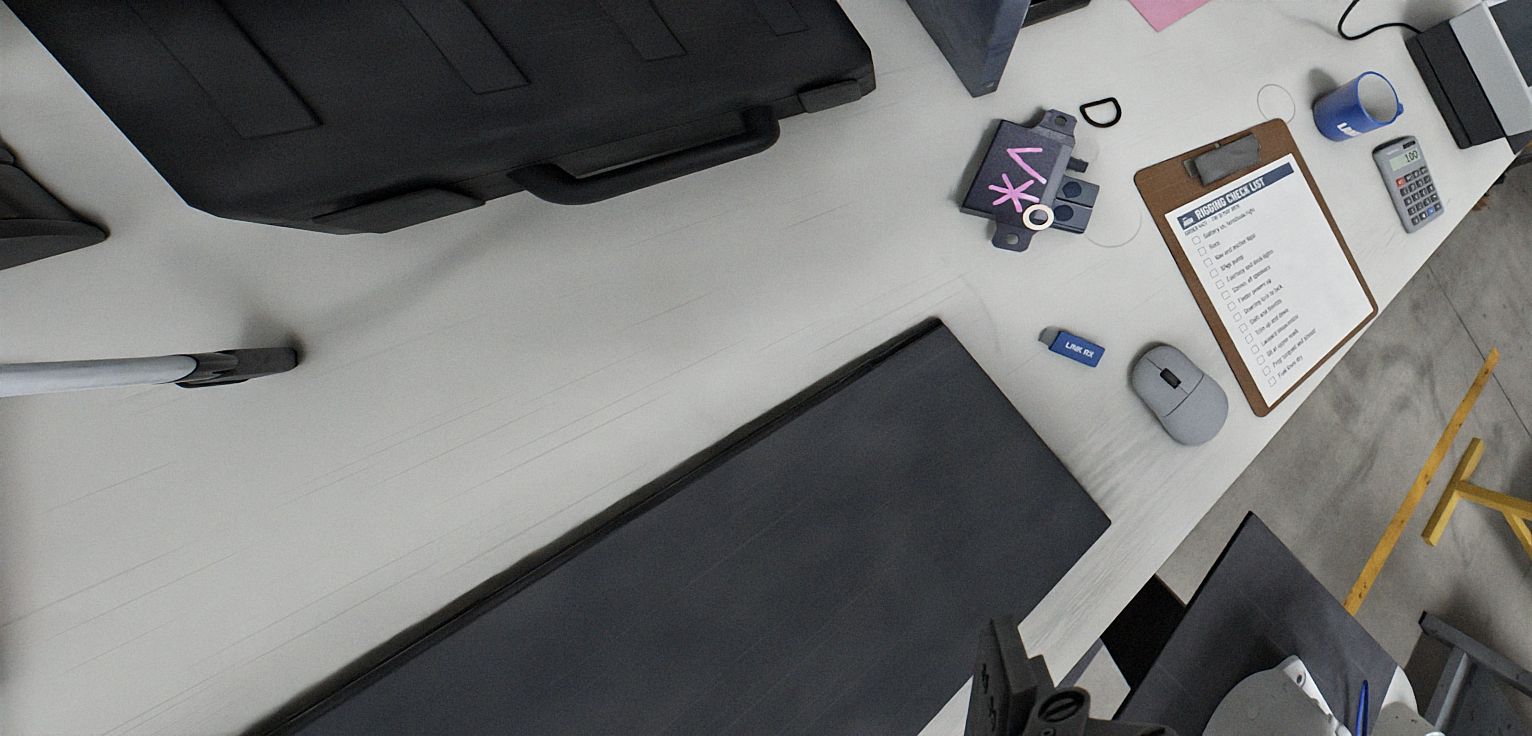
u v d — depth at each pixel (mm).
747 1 329
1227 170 604
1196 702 539
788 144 384
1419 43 889
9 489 211
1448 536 1798
